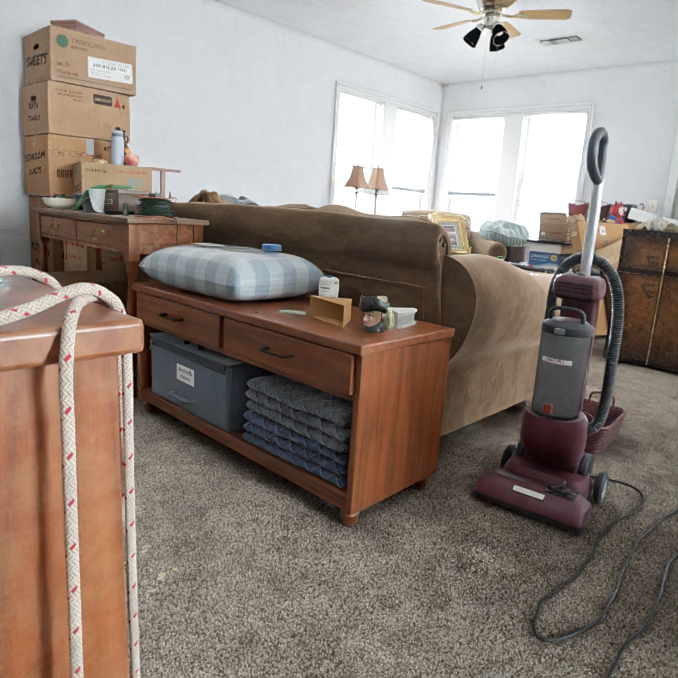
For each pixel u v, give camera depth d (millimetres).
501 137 6444
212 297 1939
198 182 4716
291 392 1685
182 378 2041
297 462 1648
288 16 4760
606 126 5633
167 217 2428
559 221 4670
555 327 1601
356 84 5802
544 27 4583
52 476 362
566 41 4830
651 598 1313
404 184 6713
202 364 1929
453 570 1375
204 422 1956
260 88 4971
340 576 1326
